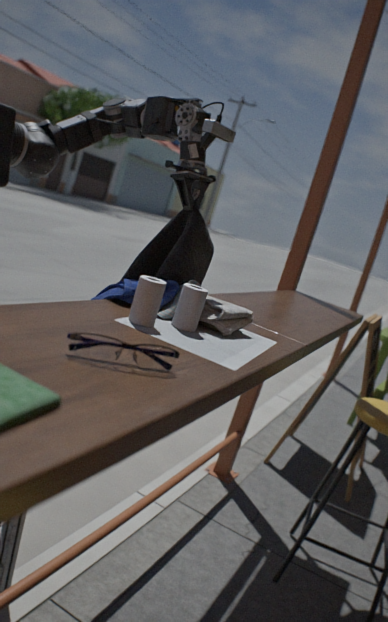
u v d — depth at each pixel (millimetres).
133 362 631
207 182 1080
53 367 534
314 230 2149
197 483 2222
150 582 1515
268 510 2156
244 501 2178
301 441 3051
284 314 1391
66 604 1321
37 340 599
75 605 1328
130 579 1502
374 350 2656
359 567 1890
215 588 1570
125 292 905
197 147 1033
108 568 1522
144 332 781
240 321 950
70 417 436
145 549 1670
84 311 794
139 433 465
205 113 1034
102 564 1532
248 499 2204
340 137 2047
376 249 4578
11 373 458
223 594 1551
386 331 3780
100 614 1324
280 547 1901
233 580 1634
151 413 498
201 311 873
